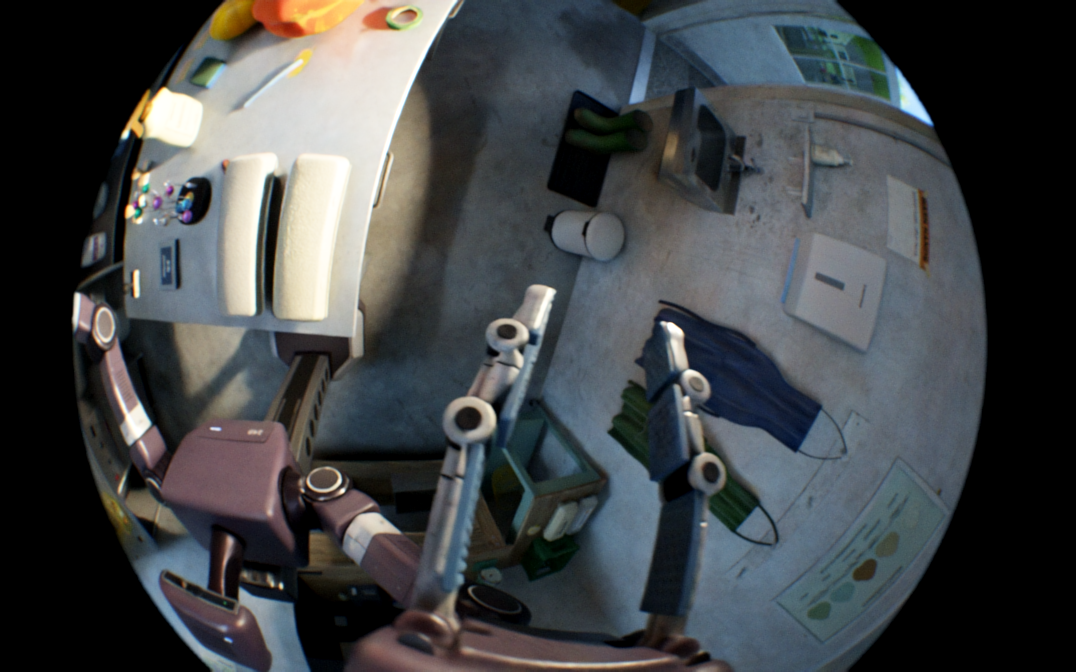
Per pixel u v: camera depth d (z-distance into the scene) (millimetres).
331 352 1052
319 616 669
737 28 657
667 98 1074
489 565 1090
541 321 120
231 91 150
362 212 426
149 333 538
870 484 325
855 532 303
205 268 286
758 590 549
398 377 1513
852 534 311
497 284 1566
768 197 736
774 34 482
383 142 386
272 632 400
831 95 303
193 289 279
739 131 779
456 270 1432
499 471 1843
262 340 1053
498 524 1790
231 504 204
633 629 979
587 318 1670
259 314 362
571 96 1250
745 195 824
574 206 1570
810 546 450
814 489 515
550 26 965
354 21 213
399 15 248
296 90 246
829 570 324
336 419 1417
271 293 391
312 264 365
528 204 1450
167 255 200
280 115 256
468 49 910
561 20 956
